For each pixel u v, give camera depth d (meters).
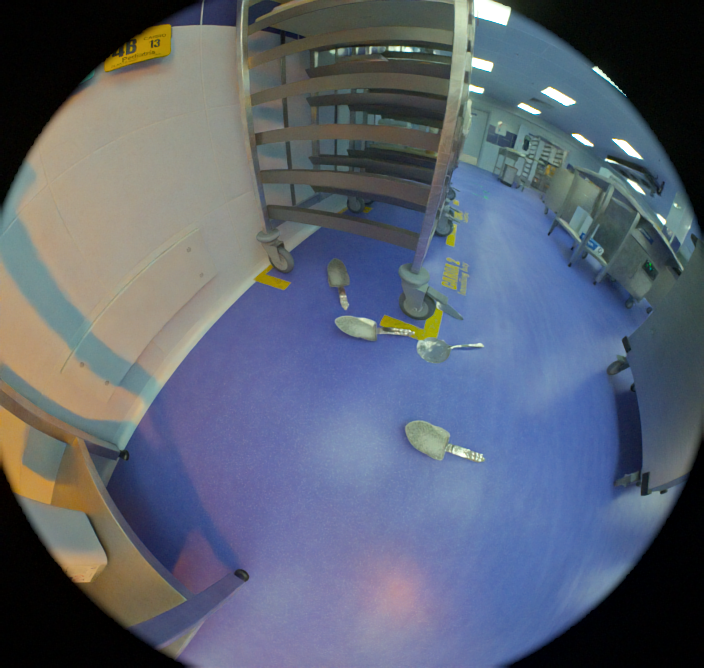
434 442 0.461
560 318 0.747
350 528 0.351
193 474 0.389
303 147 0.691
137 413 0.452
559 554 0.183
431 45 0.179
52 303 0.151
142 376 0.464
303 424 0.497
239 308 0.720
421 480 0.416
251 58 0.186
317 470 0.432
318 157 0.668
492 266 0.941
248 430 0.478
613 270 0.877
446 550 0.300
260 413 0.507
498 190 2.458
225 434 0.465
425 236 0.464
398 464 0.442
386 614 0.196
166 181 0.323
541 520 0.288
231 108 0.329
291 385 0.557
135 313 0.387
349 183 0.459
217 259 0.617
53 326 0.162
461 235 1.121
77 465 0.155
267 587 0.237
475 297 0.784
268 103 0.412
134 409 0.443
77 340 0.237
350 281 0.807
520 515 0.318
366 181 0.438
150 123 0.177
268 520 0.351
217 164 0.429
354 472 0.432
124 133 0.137
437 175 0.338
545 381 0.555
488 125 3.439
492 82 1.641
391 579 0.265
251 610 0.178
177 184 0.357
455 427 0.490
